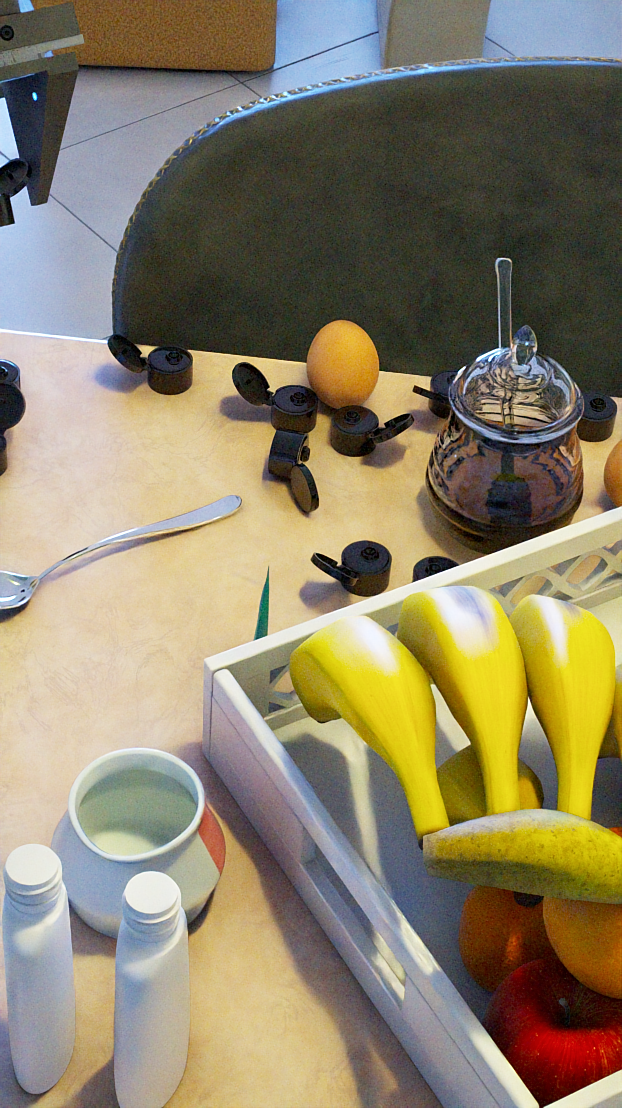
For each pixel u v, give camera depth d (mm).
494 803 892
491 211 1449
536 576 1223
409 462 1289
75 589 1199
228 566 1217
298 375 1344
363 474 1279
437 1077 964
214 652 1169
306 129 1370
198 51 3254
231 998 1007
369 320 1461
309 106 1367
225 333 1413
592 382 1528
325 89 1378
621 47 3411
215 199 1360
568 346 1511
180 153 1350
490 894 994
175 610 1190
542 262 1477
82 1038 988
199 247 1370
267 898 1050
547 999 935
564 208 1457
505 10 3478
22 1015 921
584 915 904
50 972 912
